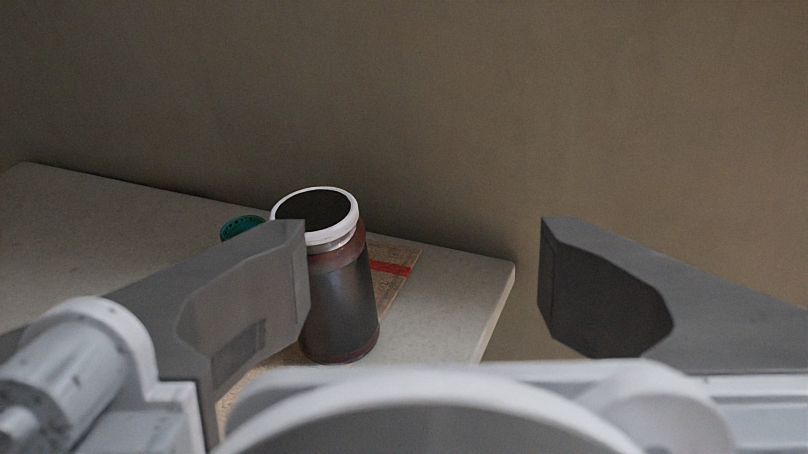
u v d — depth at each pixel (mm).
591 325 131
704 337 89
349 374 60
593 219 559
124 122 758
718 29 424
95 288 631
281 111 639
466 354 519
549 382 58
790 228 487
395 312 568
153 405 77
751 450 69
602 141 510
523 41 488
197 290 110
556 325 141
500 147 555
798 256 498
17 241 715
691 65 446
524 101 518
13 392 63
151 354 79
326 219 443
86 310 74
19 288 640
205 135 710
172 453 72
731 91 445
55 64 748
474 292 583
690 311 98
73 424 64
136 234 709
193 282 114
